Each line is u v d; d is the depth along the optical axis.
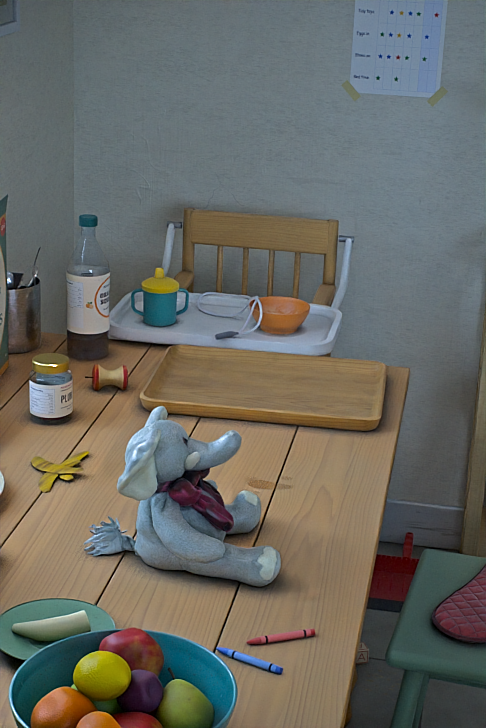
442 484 3.578
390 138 3.309
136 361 2.665
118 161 3.443
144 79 3.364
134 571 1.886
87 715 1.403
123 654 1.524
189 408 2.404
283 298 2.868
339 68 3.275
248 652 1.707
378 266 3.417
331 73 3.282
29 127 3.097
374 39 3.239
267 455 2.271
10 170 2.999
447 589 2.493
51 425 2.352
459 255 3.373
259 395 2.506
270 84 3.316
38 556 1.916
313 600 1.833
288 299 2.866
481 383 3.029
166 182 3.439
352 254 3.418
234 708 1.594
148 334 2.736
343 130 3.322
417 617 2.396
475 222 3.340
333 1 3.228
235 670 1.668
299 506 2.097
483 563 2.592
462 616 2.352
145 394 2.439
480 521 3.137
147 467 1.838
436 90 3.253
